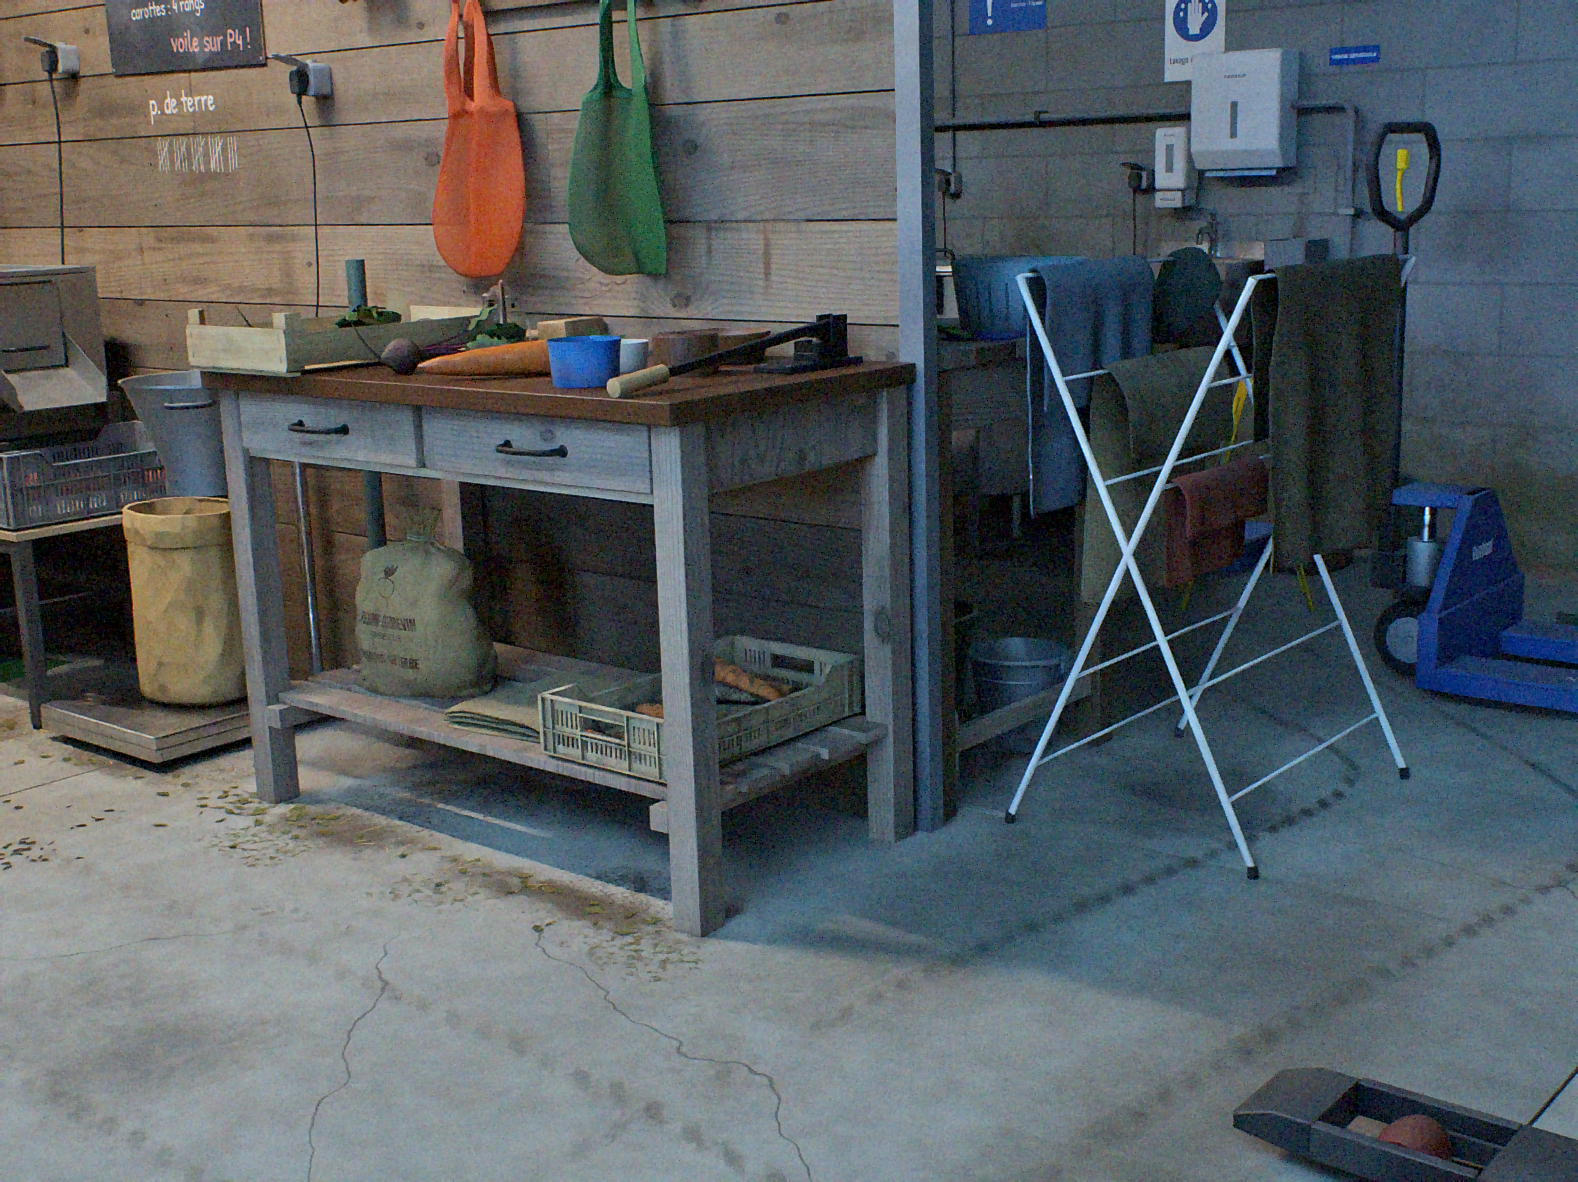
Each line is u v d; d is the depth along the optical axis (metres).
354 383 3.212
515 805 3.610
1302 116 5.587
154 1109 2.465
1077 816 3.452
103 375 4.478
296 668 4.574
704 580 2.866
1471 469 5.459
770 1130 2.358
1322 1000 2.672
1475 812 3.410
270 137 4.251
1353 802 3.482
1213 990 2.714
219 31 4.285
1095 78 6.000
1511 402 5.350
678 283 3.535
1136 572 3.158
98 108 4.672
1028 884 3.134
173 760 3.921
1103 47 5.962
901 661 3.292
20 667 4.688
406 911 3.104
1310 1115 2.190
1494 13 5.187
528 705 3.331
